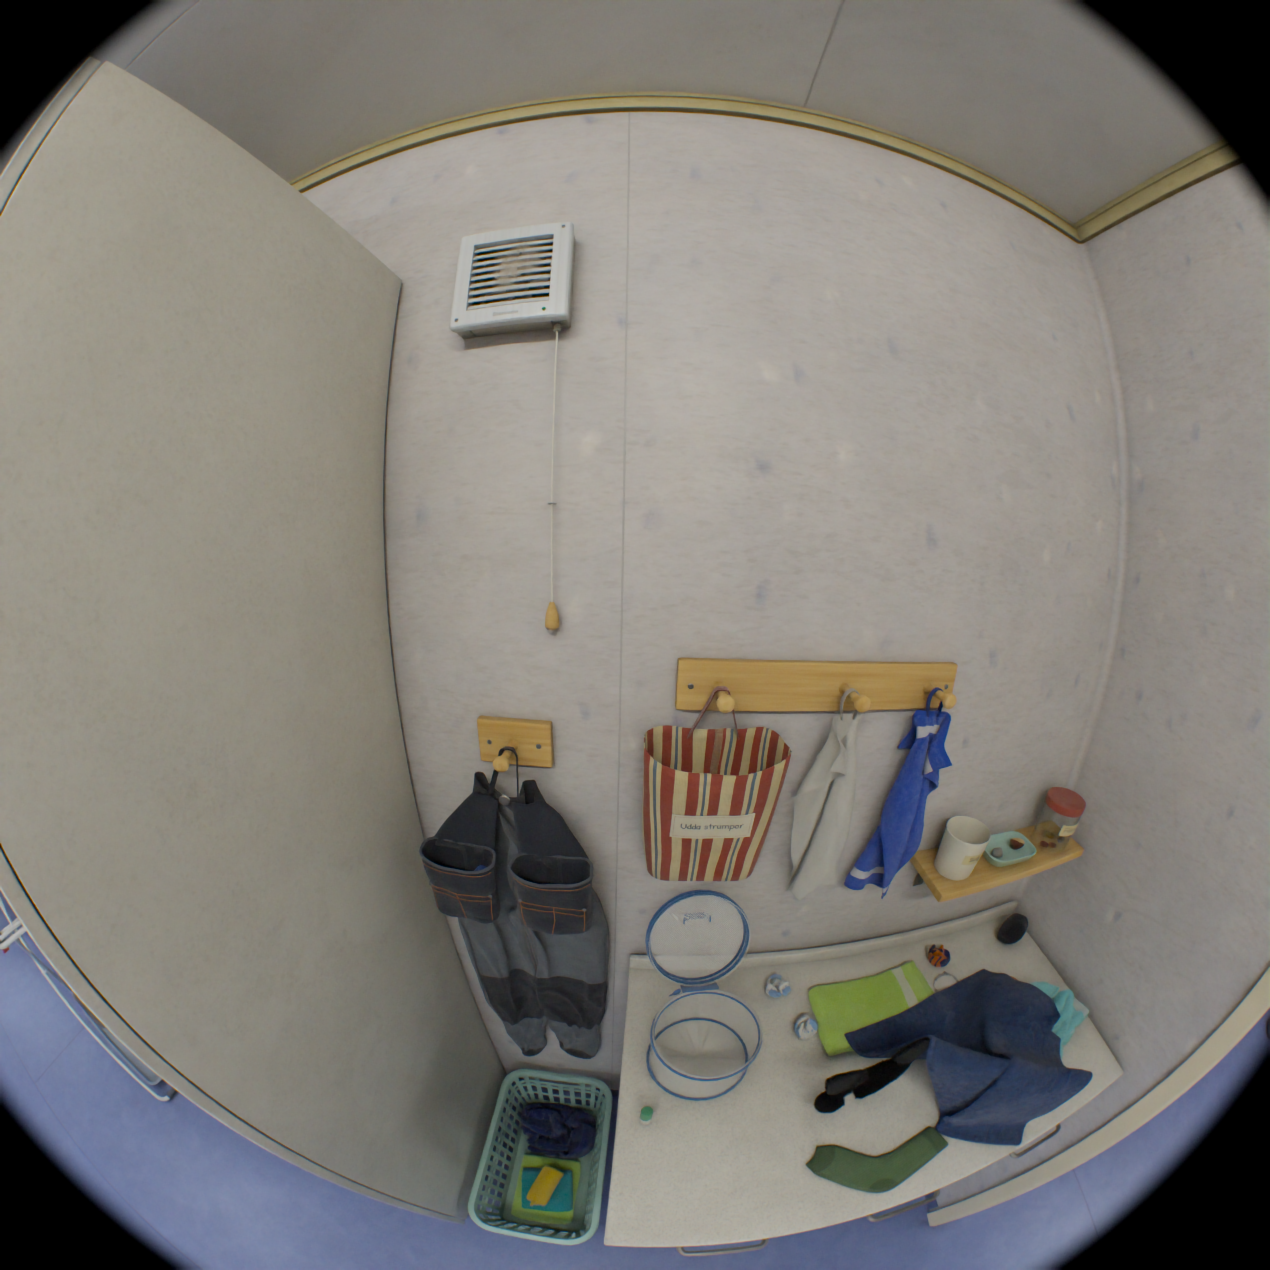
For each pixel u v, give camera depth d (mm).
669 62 291
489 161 430
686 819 530
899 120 299
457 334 506
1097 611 502
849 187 400
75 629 142
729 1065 467
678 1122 370
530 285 449
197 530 256
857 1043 442
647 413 516
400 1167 301
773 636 564
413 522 567
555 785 635
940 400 472
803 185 410
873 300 449
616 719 604
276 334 294
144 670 207
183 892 205
